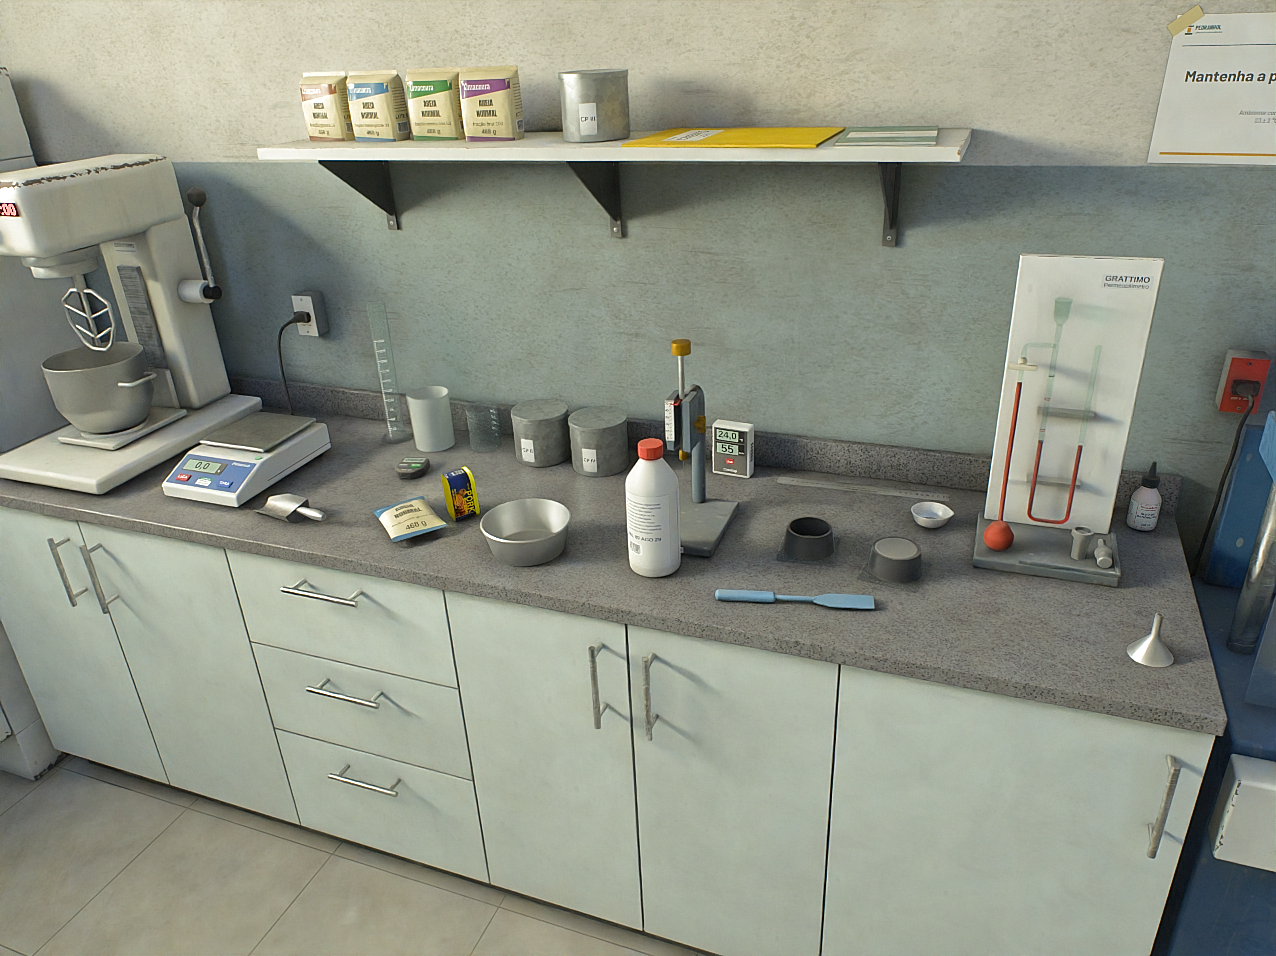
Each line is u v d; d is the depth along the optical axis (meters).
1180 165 1.476
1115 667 1.313
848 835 1.561
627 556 1.649
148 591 1.990
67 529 2.001
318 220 2.124
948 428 1.796
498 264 2.002
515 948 1.976
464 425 2.196
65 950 2.025
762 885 1.688
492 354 2.107
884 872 1.567
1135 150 1.490
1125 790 1.332
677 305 1.892
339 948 1.997
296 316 2.172
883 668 1.369
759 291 1.816
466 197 1.962
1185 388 1.612
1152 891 1.388
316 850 2.240
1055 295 1.465
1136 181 1.507
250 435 2.005
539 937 1.997
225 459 1.944
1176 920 1.486
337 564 1.706
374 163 1.962
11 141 2.228
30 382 2.346
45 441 2.138
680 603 1.509
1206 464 1.653
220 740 2.136
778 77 1.637
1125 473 1.691
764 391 1.903
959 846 1.485
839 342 1.801
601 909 1.889
